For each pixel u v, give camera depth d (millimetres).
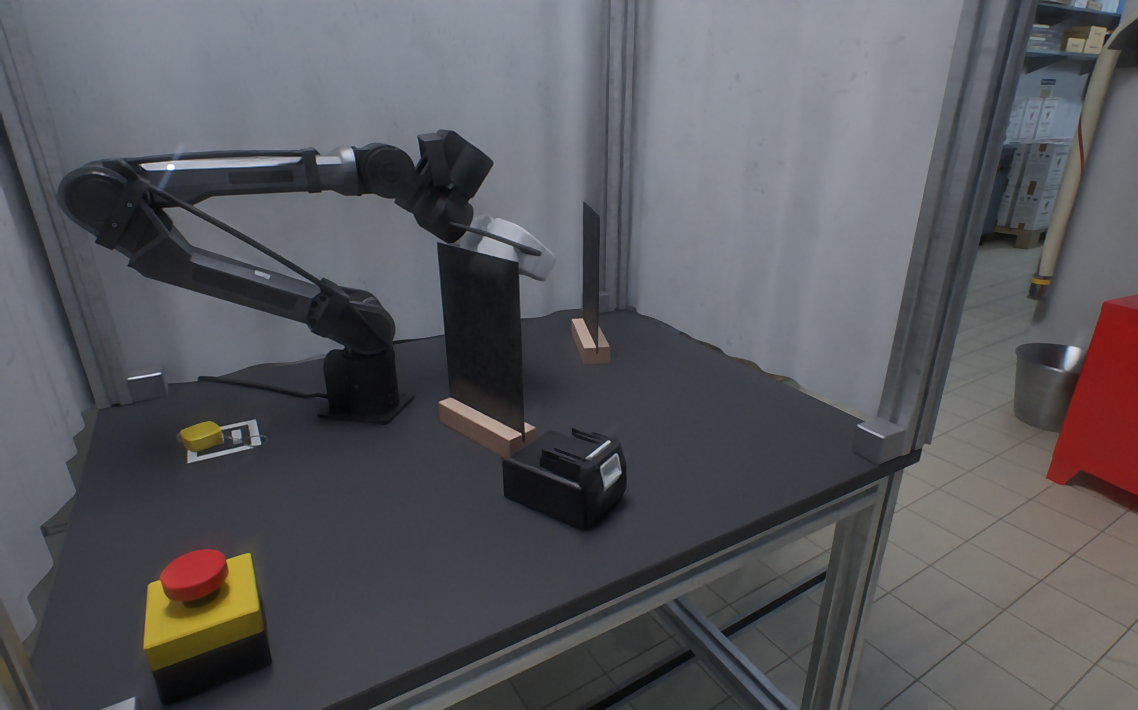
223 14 792
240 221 887
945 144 604
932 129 664
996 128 591
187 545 573
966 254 638
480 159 752
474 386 749
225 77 817
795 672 1313
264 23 822
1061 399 2185
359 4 869
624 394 864
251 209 882
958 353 2954
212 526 599
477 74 988
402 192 717
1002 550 1665
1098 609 1472
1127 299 1776
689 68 964
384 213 981
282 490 654
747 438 751
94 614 496
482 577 534
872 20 699
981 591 1527
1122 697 1256
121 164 574
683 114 995
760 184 879
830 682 857
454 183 748
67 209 576
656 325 1128
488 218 819
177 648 411
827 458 709
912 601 1497
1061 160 4838
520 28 985
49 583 1266
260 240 900
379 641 471
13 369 577
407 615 495
